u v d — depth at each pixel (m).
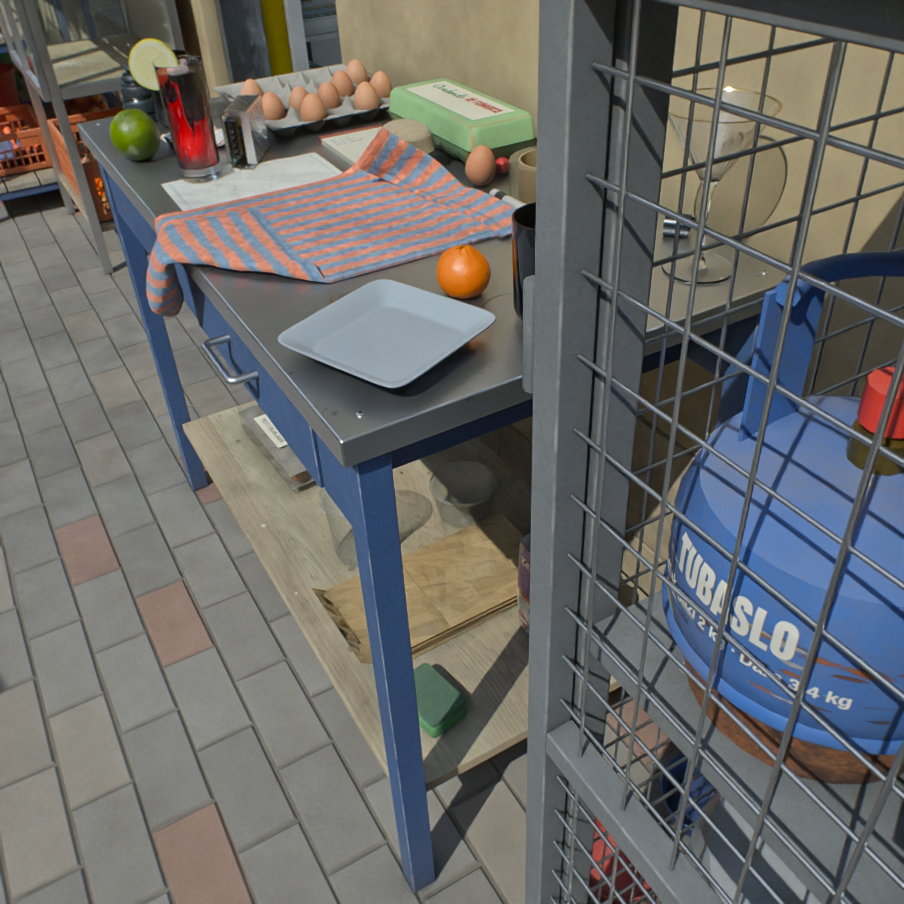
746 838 0.785
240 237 1.074
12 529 1.895
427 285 0.966
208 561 1.789
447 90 1.332
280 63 2.768
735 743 0.540
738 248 0.351
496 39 1.337
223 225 1.104
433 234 1.066
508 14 1.290
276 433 1.707
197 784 1.385
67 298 2.771
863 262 0.464
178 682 1.547
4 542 1.866
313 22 2.836
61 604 1.710
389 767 1.091
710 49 0.985
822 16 0.272
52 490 1.996
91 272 2.917
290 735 1.449
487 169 1.166
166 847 1.304
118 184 1.332
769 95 0.936
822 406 0.521
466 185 1.202
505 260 1.008
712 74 0.994
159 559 1.799
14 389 2.350
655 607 0.632
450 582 1.432
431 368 0.828
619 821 0.614
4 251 3.087
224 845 1.302
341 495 0.875
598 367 0.469
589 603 0.557
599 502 0.507
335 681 1.310
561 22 0.380
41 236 3.180
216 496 1.954
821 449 0.479
